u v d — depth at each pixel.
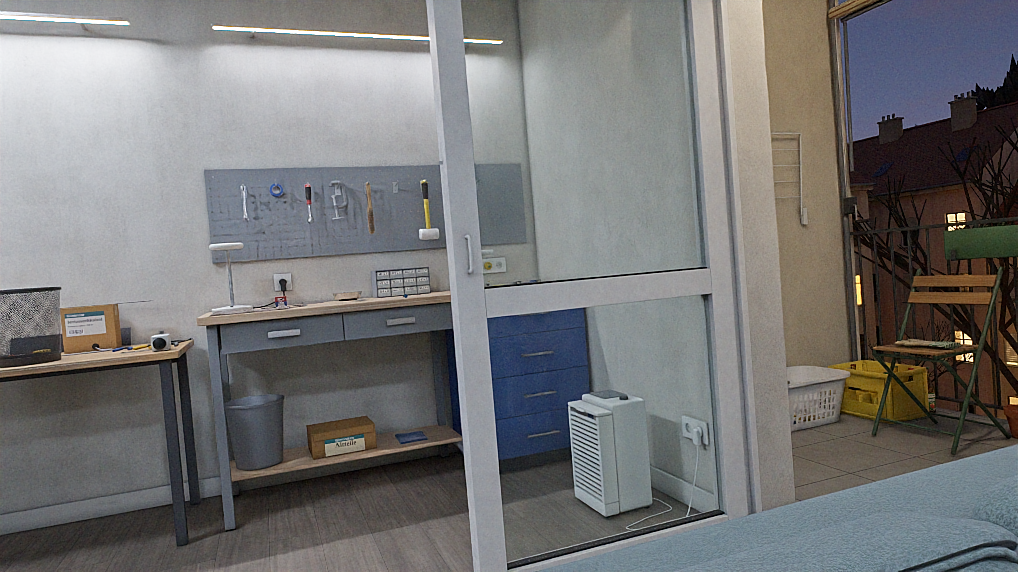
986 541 0.381
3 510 2.865
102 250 3.000
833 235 4.062
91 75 2.985
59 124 2.940
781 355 2.422
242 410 2.882
